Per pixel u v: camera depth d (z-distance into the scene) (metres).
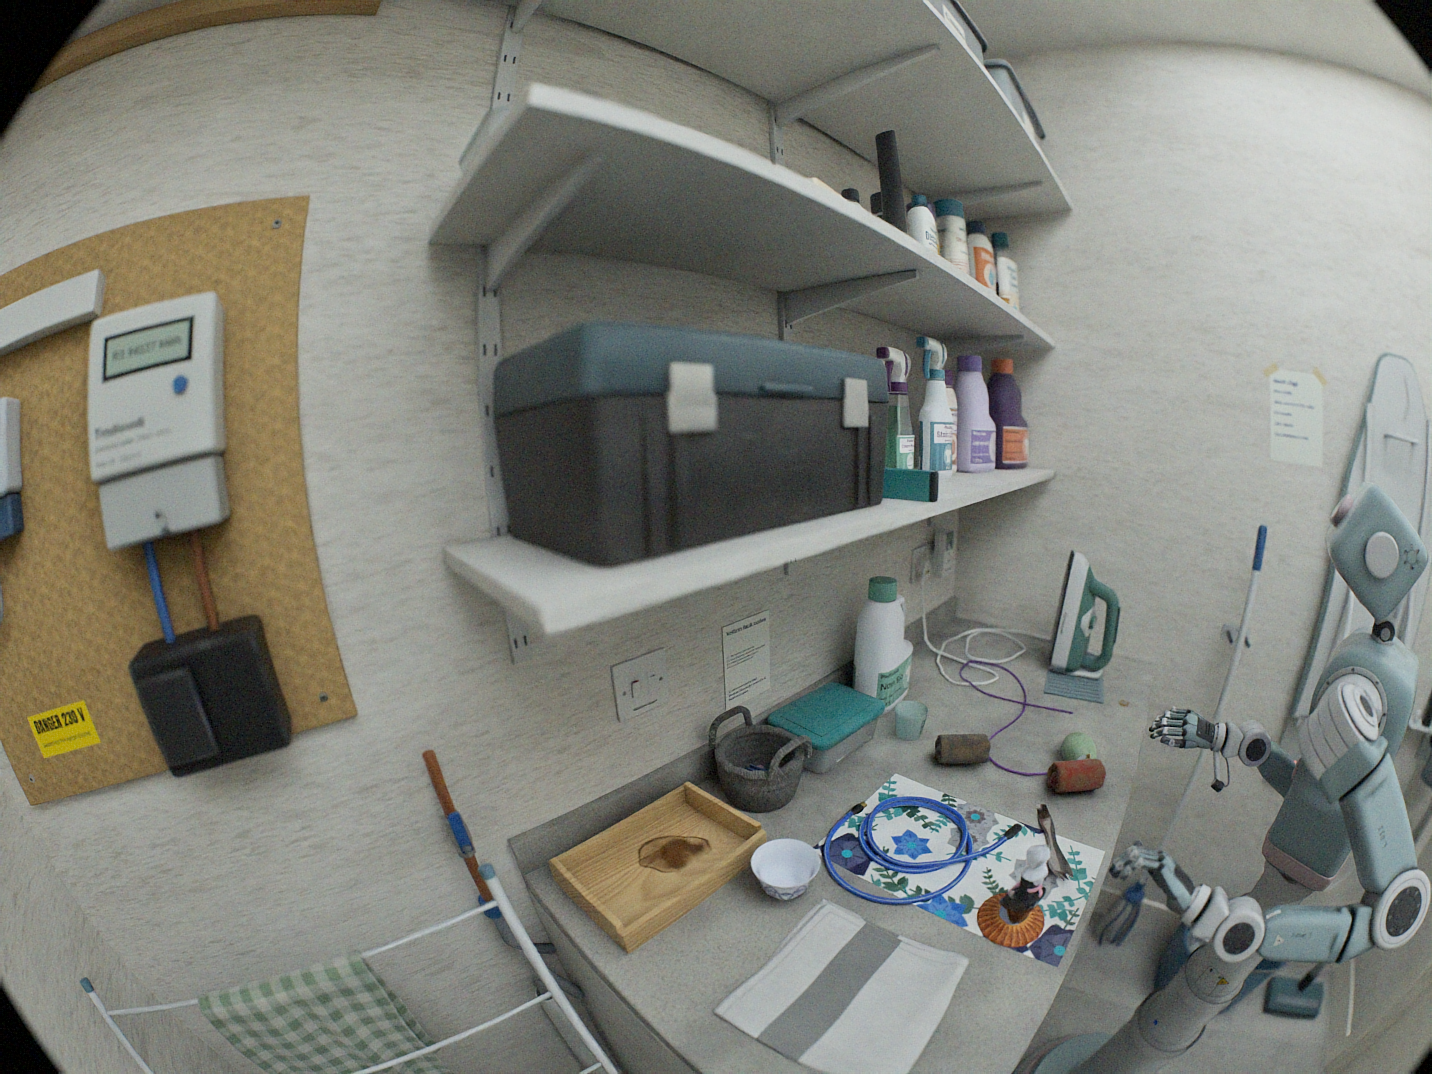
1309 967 0.515
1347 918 0.143
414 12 0.272
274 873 0.353
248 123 0.212
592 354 0.324
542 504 0.415
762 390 0.431
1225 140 0.547
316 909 0.386
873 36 0.450
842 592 1.014
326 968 0.274
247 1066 0.236
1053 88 0.808
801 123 0.723
